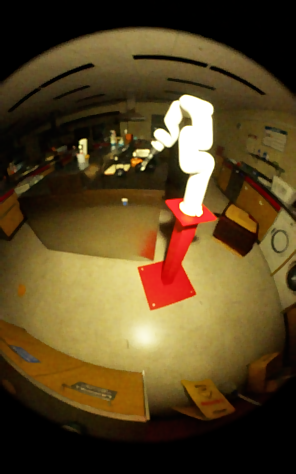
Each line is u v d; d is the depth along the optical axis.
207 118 0.334
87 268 1.452
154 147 0.782
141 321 1.053
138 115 2.548
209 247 1.690
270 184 1.509
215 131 3.655
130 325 1.023
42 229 1.310
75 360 0.610
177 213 0.648
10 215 1.647
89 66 0.583
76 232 1.284
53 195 0.957
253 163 2.094
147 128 4.410
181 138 0.406
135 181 1.003
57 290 1.213
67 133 7.247
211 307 1.108
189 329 0.972
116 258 1.555
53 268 1.414
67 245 1.480
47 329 0.871
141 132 4.568
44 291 1.176
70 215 1.117
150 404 0.413
